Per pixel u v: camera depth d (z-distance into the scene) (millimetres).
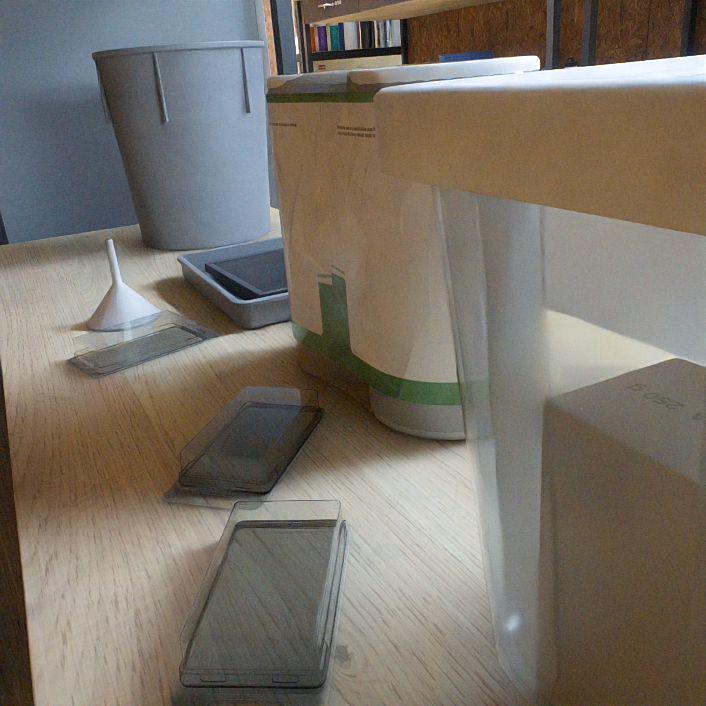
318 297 513
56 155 1249
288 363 593
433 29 3832
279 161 508
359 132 407
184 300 787
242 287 740
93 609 331
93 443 485
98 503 415
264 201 1061
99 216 1311
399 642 298
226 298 685
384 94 201
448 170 178
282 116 487
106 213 1315
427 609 314
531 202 153
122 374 598
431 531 366
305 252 511
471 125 165
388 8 3147
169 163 965
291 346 629
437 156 181
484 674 279
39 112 1218
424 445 449
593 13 2121
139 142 965
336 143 436
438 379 432
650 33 2642
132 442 482
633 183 127
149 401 543
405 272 414
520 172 154
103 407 539
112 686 288
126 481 435
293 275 537
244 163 1001
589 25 2130
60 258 1031
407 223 403
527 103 147
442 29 3761
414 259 409
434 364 429
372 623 309
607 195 133
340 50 3965
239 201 1013
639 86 123
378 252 423
